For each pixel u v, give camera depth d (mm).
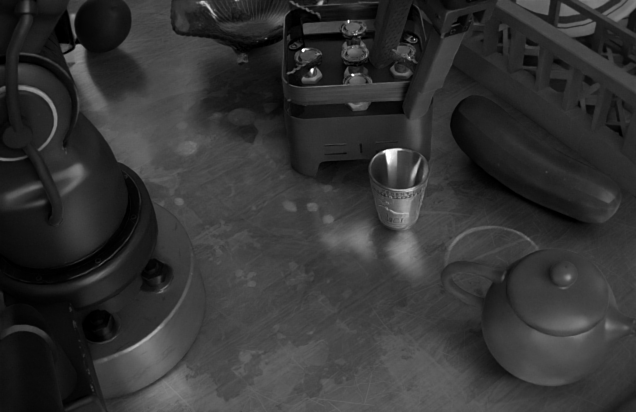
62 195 387
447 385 469
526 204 568
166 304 470
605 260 525
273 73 702
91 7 695
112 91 704
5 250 413
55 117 361
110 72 726
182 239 506
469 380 470
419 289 522
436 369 478
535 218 557
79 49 760
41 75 346
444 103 655
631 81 521
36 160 362
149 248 452
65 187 388
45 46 358
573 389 458
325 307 518
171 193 604
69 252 413
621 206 558
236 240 565
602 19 587
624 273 515
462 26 447
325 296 524
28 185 384
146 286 478
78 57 750
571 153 602
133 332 457
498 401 458
